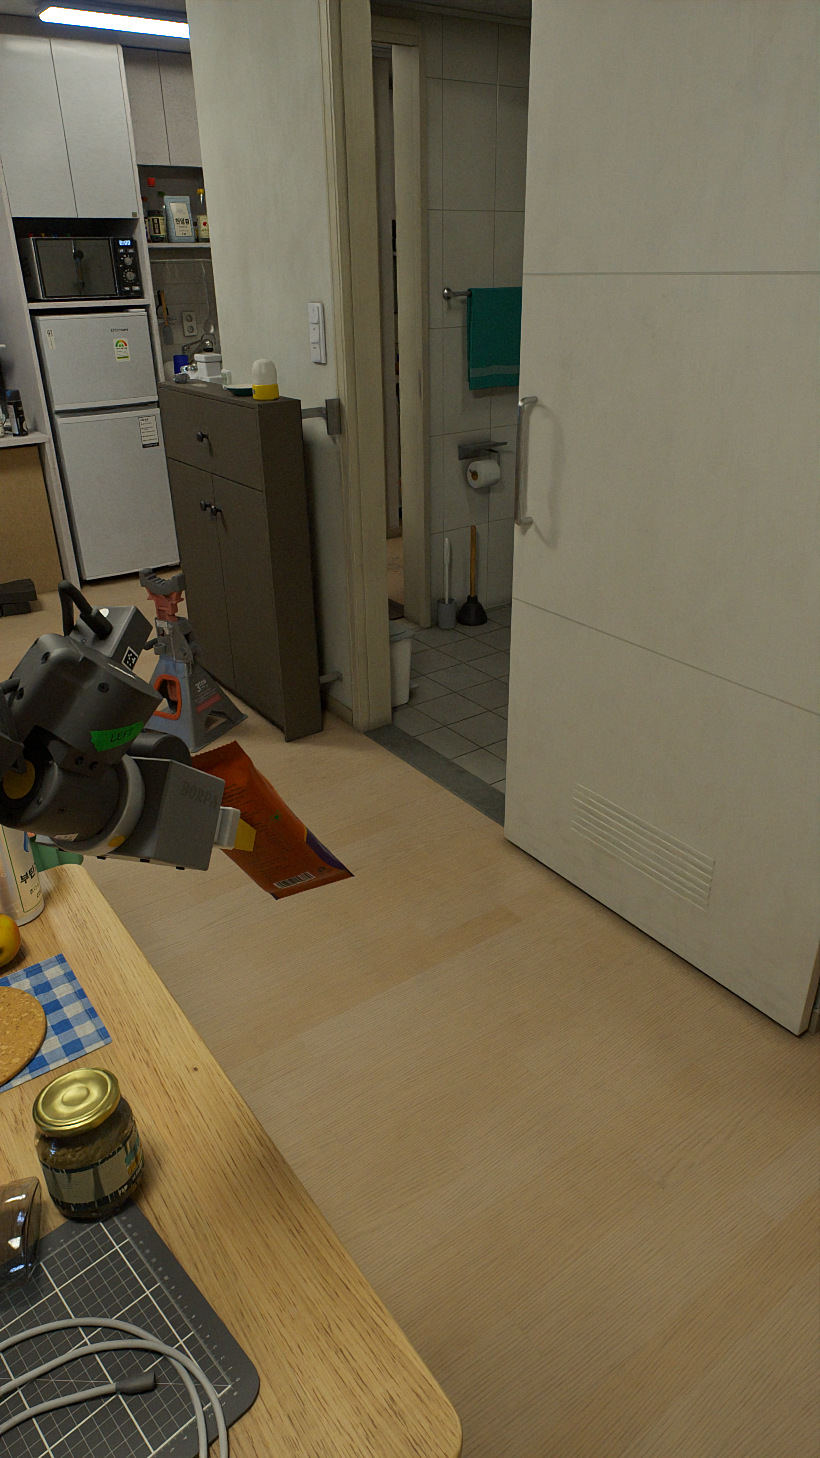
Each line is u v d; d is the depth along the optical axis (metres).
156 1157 0.818
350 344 2.596
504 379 3.730
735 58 1.424
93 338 4.189
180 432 3.096
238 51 2.624
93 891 1.170
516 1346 1.354
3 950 1.021
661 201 1.597
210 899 2.325
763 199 1.449
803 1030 1.873
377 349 2.645
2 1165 0.814
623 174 1.644
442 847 2.513
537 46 1.720
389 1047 1.875
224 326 3.153
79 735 0.514
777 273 1.463
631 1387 1.302
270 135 2.609
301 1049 1.874
